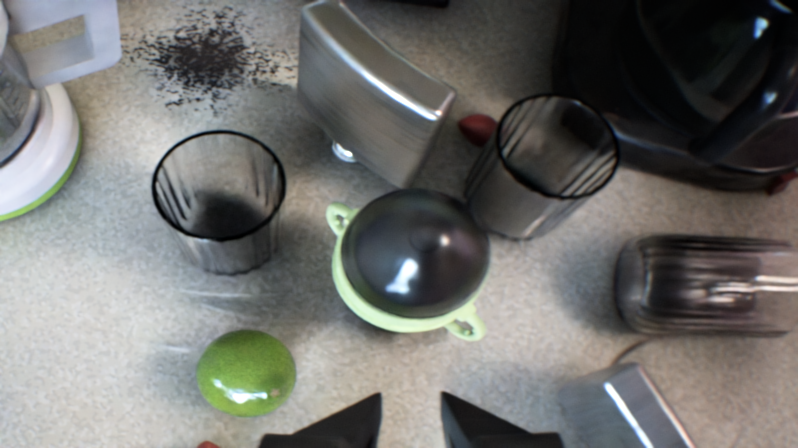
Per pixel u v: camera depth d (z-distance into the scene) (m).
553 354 0.471
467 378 0.473
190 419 0.486
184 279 0.507
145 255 0.513
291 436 0.202
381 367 0.481
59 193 0.529
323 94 0.452
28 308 0.513
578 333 0.472
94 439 0.489
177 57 0.543
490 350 0.476
